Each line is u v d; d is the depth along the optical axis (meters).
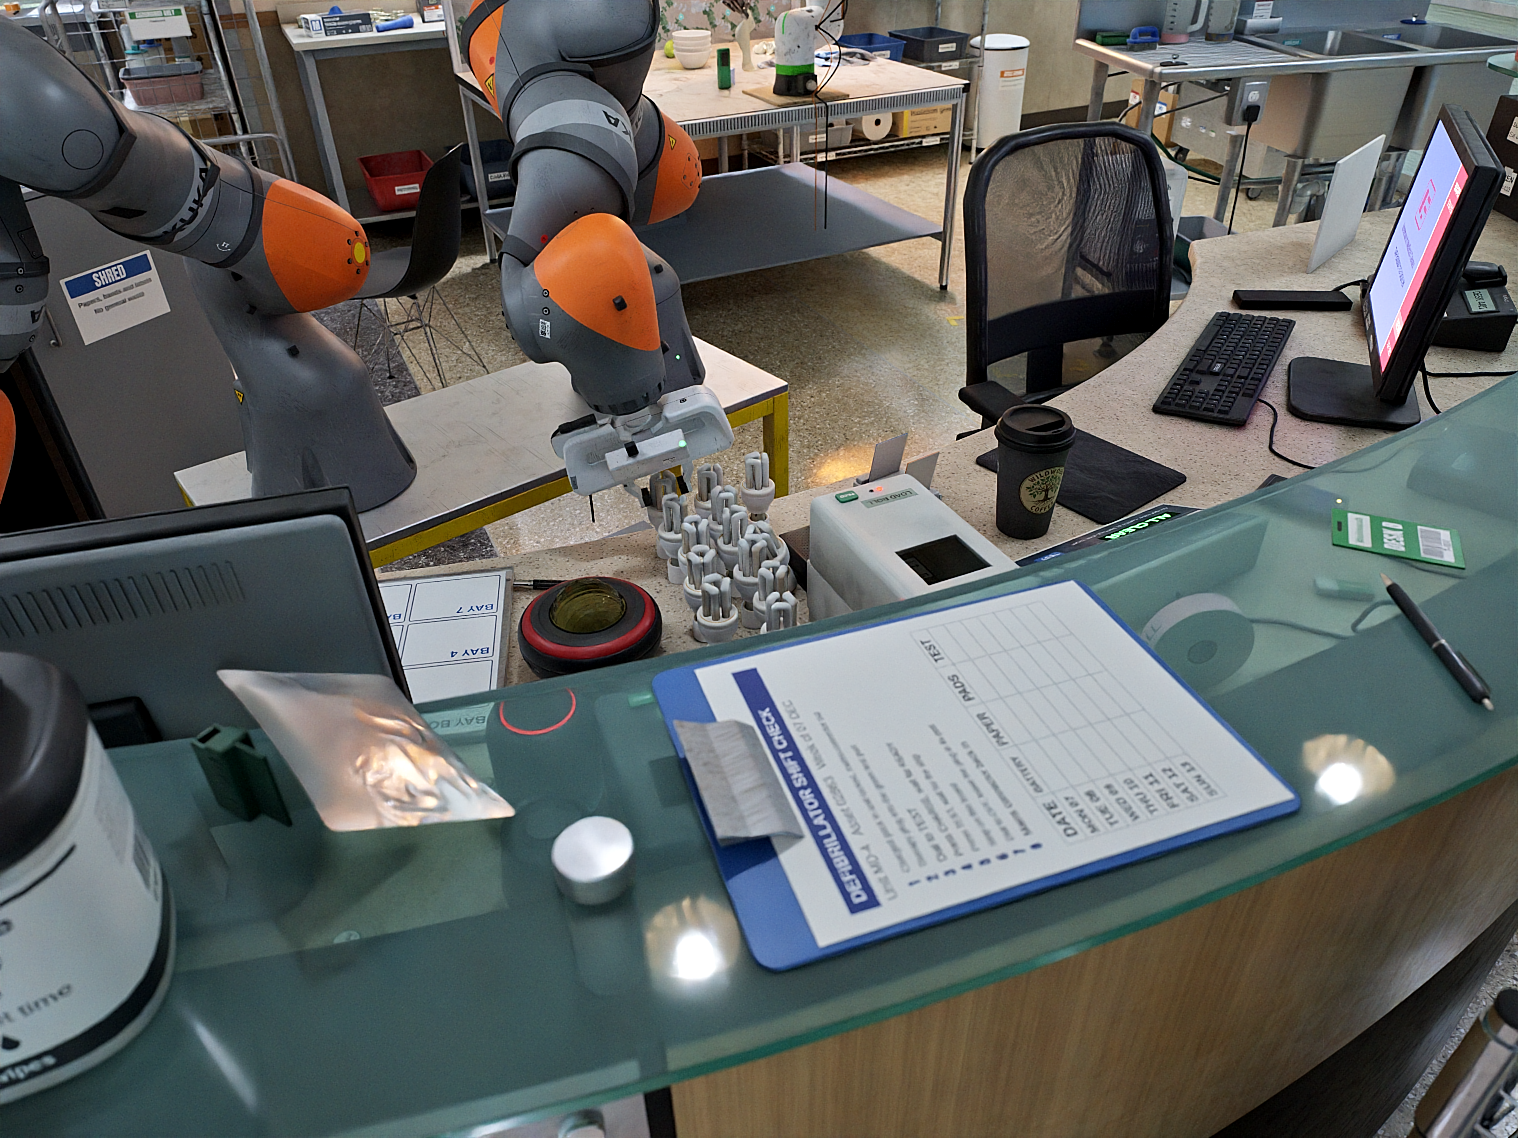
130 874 0.472
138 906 0.474
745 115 3.410
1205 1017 0.775
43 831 0.408
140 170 1.057
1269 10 3.484
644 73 1.326
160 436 2.762
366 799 0.527
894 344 3.753
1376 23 3.640
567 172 1.131
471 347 3.480
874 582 1.026
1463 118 1.477
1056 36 6.103
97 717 0.772
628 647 1.080
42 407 2.536
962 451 1.539
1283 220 3.460
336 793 0.521
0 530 2.803
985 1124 0.726
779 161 5.256
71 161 0.975
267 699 0.580
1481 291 1.825
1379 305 1.614
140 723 0.784
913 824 0.565
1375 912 0.823
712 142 5.549
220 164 1.217
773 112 3.447
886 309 4.030
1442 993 1.165
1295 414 1.600
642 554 1.338
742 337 3.839
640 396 1.152
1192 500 1.412
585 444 1.204
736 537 1.207
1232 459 1.500
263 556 0.739
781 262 3.827
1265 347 1.767
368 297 3.015
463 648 1.176
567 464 1.215
